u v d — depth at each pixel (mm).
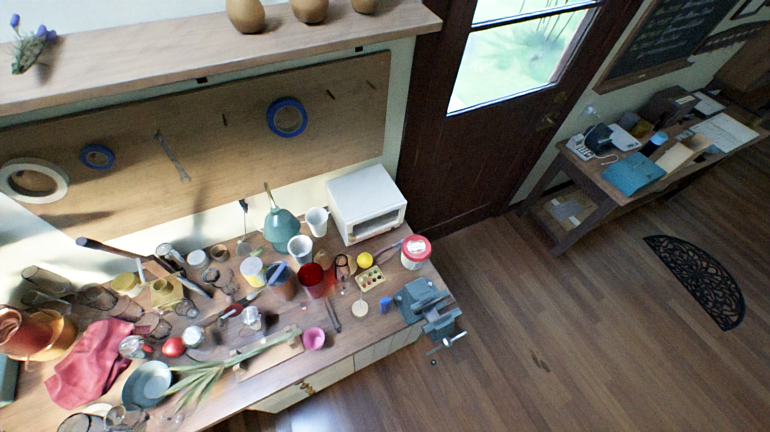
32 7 560
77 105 703
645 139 1998
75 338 1042
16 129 670
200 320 1097
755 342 2053
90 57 560
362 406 1740
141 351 938
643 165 1737
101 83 519
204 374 934
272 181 1119
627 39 1438
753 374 1939
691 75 2113
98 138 755
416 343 1945
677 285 2261
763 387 1899
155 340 1053
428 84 1100
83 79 523
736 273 2342
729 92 2577
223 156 949
